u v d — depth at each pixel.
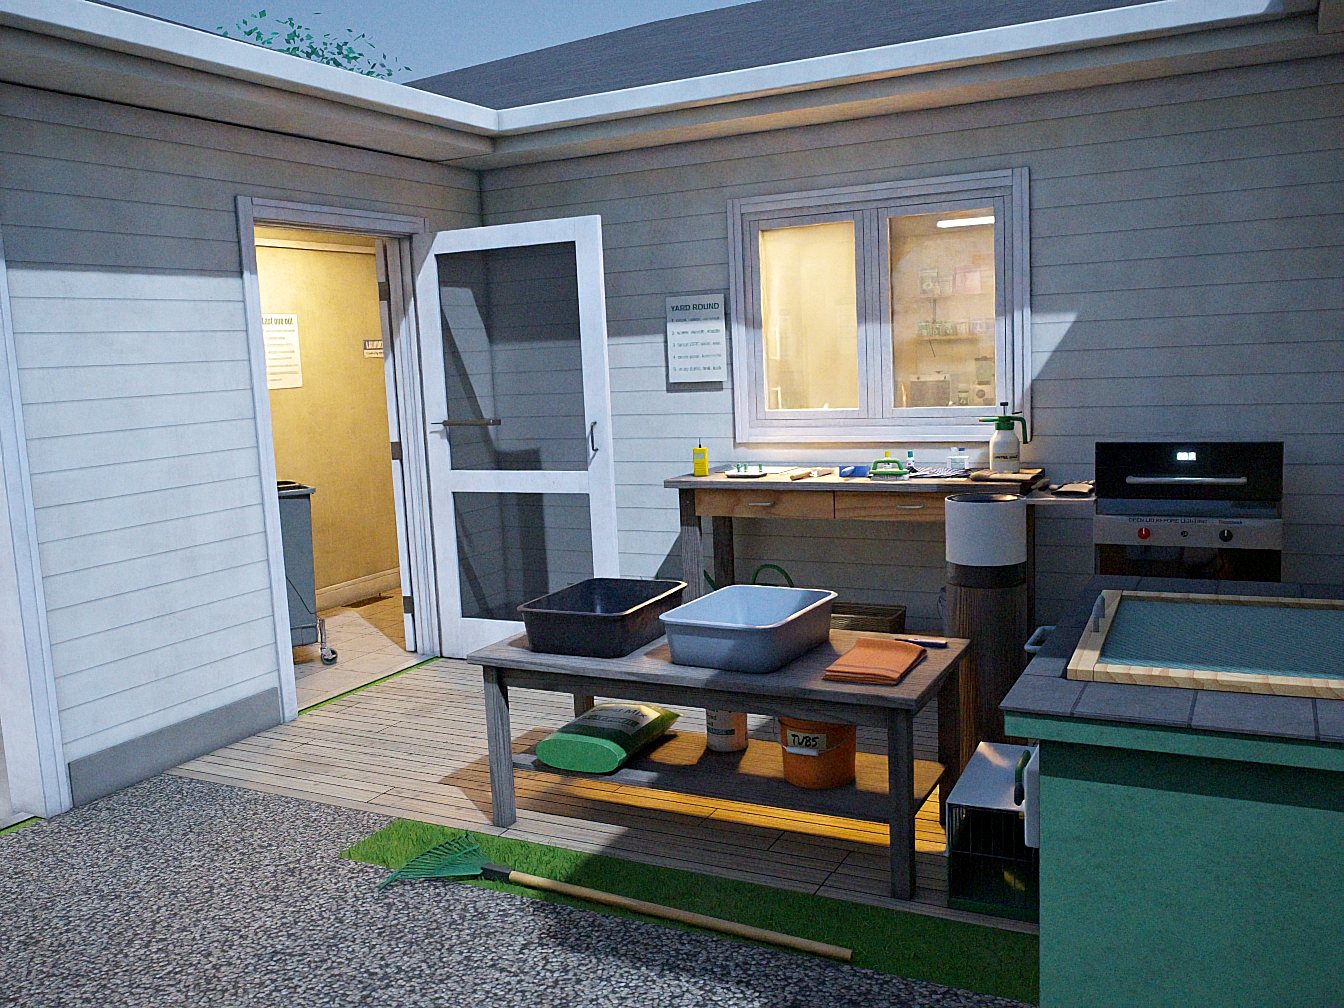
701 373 5.439
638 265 5.541
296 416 6.752
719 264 5.348
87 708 3.984
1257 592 2.111
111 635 4.063
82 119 3.922
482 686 5.177
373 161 5.196
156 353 4.205
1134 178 4.496
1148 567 4.481
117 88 3.849
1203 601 2.012
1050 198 4.648
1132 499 4.088
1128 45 4.127
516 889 3.188
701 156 5.315
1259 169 4.296
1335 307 4.245
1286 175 4.259
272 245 6.530
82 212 3.930
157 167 4.191
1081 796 1.539
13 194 3.712
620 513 5.777
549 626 3.475
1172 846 1.494
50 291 3.833
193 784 4.111
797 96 4.710
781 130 5.123
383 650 5.913
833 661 3.275
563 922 2.989
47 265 3.822
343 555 7.118
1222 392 4.458
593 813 3.686
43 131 3.798
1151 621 1.911
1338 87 4.146
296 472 6.761
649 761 3.576
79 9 3.405
